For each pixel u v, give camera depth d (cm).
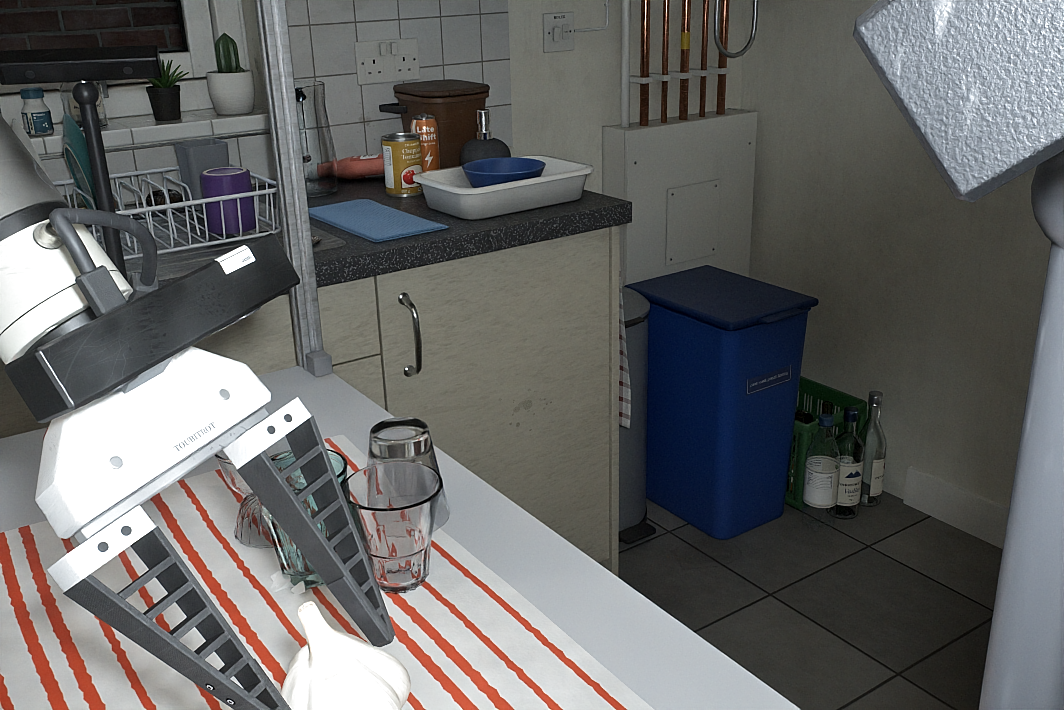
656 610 90.1
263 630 89.0
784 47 263.4
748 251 283.3
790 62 262.9
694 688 80.6
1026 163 12.5
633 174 252.2
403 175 194.1
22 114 184.7
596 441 203.4
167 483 46.8
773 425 244.3
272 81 130.8
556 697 79.9
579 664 83.5
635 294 240.2
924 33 12.8
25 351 45.6
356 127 217.6
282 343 159.0
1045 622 22.0
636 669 82.9
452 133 207.6
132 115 206.5
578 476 203.3
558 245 184.2
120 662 85.7
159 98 197.6
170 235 157.3
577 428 199.5
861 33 13.2
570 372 194.4
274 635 88.3
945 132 12.9
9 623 91.3
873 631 214.5
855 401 265.9
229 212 165.0
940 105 12.9
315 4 205.4
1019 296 225.8
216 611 45.3
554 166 196.0
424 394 176.8
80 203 179.7
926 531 250.2
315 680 46.7
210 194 164.2
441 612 90.6
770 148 274.7
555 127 247.5
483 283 177.2
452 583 94.8
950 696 195.7
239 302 44.3
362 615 50.7
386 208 185.4
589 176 257.5
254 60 214.2
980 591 226.7
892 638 212.2
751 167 274.7
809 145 263.7
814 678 201.3
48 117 186.0
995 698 23.4
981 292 233.1
